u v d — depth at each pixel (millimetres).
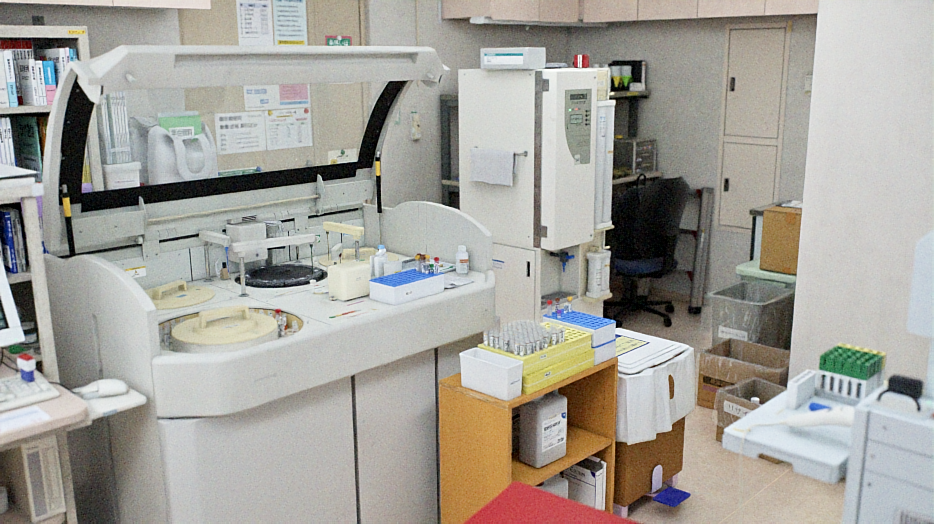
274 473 2456
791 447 1902
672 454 3312
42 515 2317
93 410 2142
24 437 1971
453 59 5514
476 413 2651
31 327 3727
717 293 4564
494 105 4386
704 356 4139
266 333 2440
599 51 6135
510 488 1943
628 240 5416
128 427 2394
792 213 4557
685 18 5160
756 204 5497
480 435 2656
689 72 5670
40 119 3582
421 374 2823
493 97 4381
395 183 5327
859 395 2132
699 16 5079
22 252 3529
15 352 3519
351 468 2666
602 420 3019
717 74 5534
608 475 3042
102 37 3919
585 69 4373
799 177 5273
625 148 5963
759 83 5345
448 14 5338
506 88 4310
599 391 3005
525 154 4287
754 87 5372
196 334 2431
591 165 4387
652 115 5922
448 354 2901
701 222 5618
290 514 2522
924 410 1722
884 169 3417
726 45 5451
